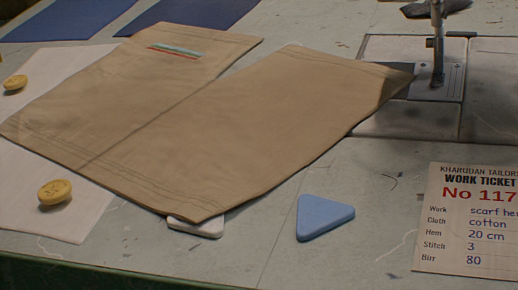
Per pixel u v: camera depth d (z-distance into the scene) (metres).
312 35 0.672
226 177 0.465
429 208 0.411
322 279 0.373
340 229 0.408
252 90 0.579
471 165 0.443
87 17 0.821
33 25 0.828
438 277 0.361
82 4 0.870
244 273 0.387
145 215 0.449
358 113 0.517
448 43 0.609
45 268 0.423
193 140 0.518
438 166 0.447
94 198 0.474
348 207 0.418
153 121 0.555
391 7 0.709
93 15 0.824
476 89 0.529
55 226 0.451
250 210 0.438
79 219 0.454
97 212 0.459
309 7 0.741
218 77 0.618
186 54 0.667
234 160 0.485
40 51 0.744
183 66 0.642
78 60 0.703
